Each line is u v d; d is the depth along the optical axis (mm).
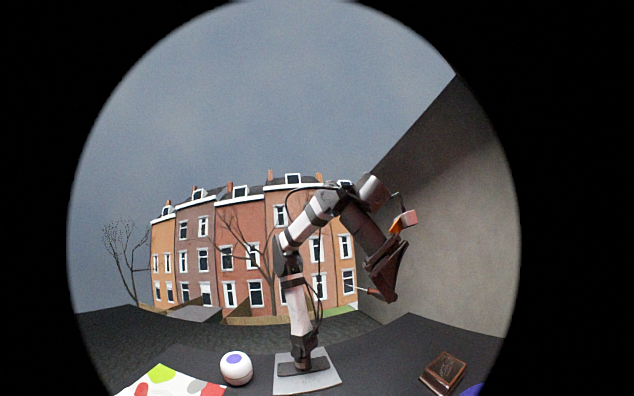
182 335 1731
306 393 271
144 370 155
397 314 1471
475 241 373
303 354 342
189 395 181
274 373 362
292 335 380
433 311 840
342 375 320
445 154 526
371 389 222
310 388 282
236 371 297
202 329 2162
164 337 1438
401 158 1165
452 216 629
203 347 1553
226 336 2038
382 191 202
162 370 219
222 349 1611
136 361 520
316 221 322
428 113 491
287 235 404
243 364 325
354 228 251
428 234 978
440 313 733
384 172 1570
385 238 226
